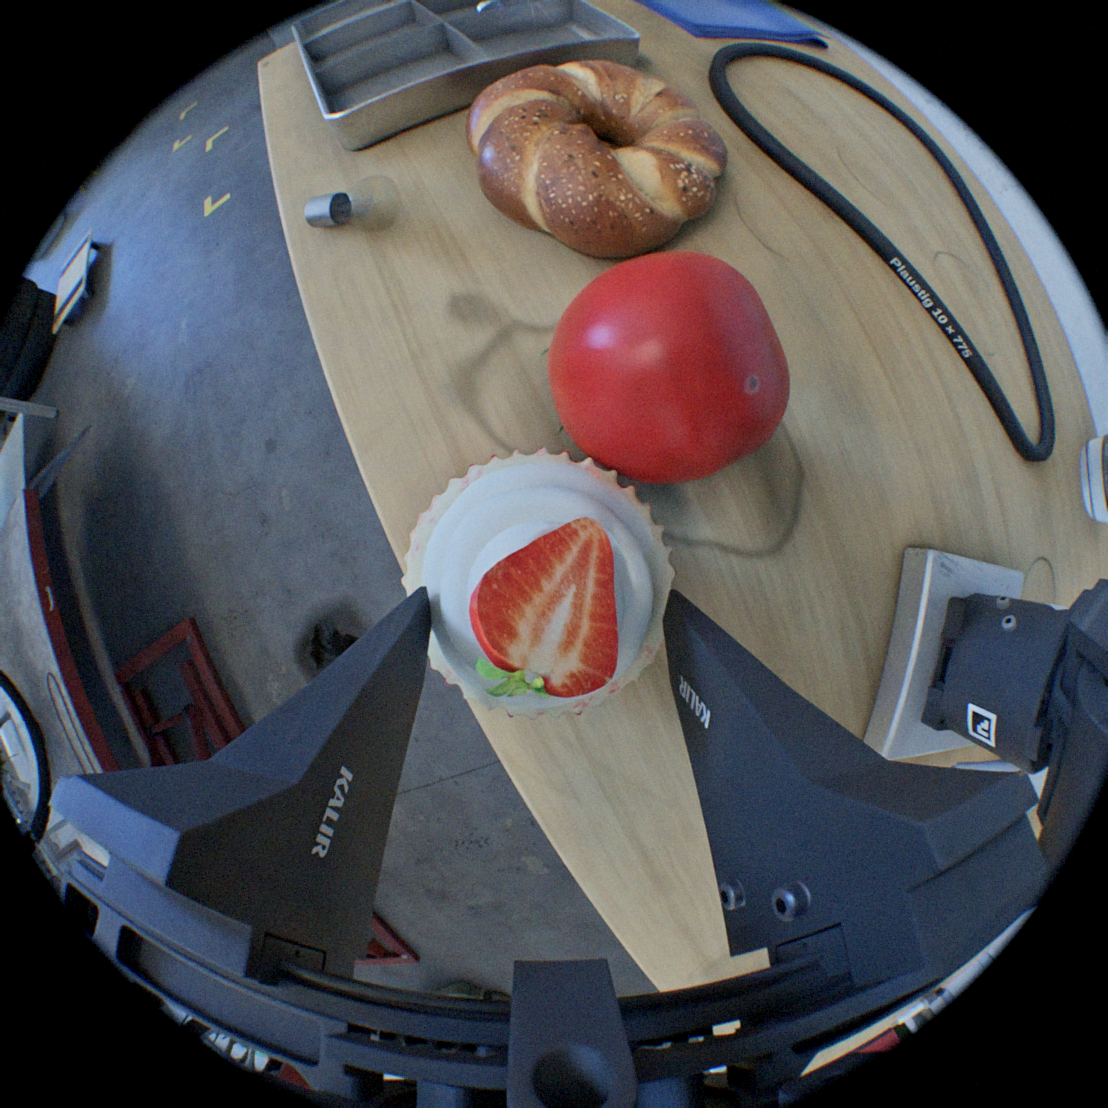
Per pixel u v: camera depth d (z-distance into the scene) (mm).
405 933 1114
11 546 493
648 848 151
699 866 152
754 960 157
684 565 144
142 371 1007
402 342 141
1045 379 124
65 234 940
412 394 142
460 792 1068
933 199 128
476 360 141
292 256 139
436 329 140
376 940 1084
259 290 989
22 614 502
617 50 108
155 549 1043
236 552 1038
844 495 142
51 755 527
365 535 1029
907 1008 171
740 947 55
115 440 1023
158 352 1002
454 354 141
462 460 143
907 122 116
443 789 1068
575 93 103
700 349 75
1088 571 140
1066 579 141
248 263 983
